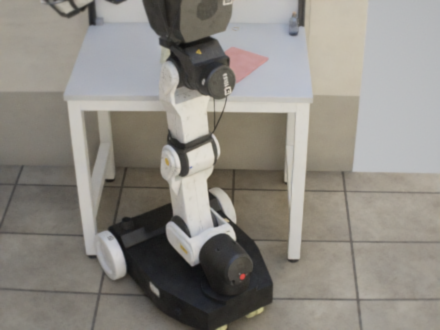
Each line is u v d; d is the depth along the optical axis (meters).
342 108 3.898
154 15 2.747
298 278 3.493
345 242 3.676
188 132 3.004
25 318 3.290
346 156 4.052
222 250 3.098
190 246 3.162
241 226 3.766
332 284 3.462
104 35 3.506
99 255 3.506
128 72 3.246
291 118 3.797
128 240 3.389
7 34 3.722
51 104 3.933
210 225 3.268
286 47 3.412
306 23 3.655
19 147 4.081
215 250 3.114
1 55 3.785
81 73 3.243
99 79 3.204
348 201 3.911
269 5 3.543
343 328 3.259
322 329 3.256
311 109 3.907
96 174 3.697
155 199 3.923
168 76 2.856
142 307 3.354
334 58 3.749
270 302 3.279
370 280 3.479
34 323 3.269
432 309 3.333
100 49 3.403
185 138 3.006
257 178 4.055
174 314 3.231
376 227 3.758
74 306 3.352
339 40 3.696
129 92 3.123
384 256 3.600
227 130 3.989
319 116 3.928
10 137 4.048
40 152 4.094
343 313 3.326
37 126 4.007
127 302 3.376
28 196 3.937
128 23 3.596
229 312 3.163
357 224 3.776
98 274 3.508
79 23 3.685
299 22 3.553
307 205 3.888
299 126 3.180
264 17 3.577
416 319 3.290
